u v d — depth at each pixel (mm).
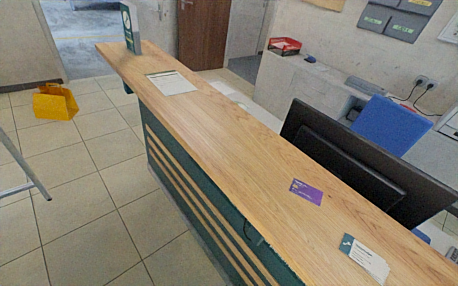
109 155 1940
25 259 1250
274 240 451
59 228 1407
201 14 3042
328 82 2098
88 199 1590
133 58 1021
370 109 1601
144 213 1576
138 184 1756
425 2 1677
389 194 617
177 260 1372
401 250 473
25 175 1659
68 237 1375
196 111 762
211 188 1011
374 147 624
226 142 659
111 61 960
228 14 3285
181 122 700
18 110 2203
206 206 1142
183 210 1509
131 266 1307
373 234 492
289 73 2409
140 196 1676
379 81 2122
